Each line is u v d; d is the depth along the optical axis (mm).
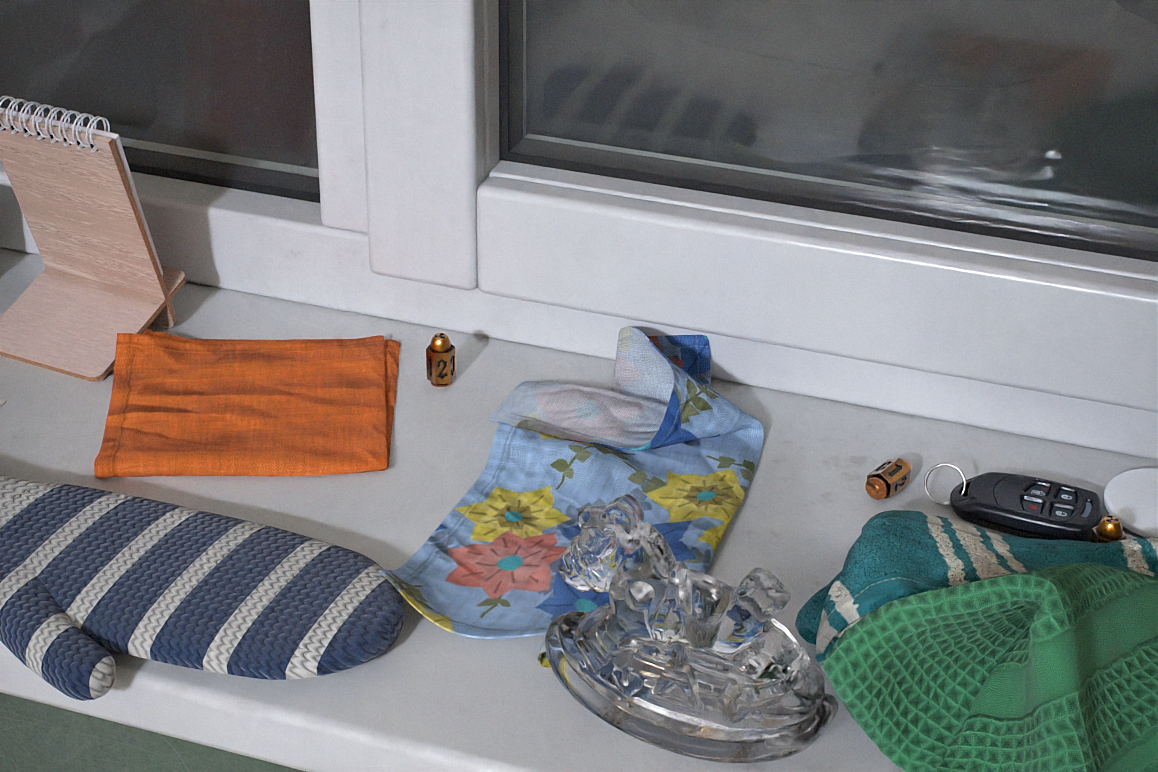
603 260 1009
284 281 1112
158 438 982
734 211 994
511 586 880
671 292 1004
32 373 1046
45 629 821
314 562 864
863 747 793
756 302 990
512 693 820
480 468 970
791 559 906
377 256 1056
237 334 1086
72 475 961
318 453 969
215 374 1038
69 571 857
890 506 945
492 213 1019
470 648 846
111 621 831
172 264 1134
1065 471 973
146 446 973
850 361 1013
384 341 1075
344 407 1010
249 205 1112
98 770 1234
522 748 790
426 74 994
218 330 1090
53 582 851
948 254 953
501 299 1068
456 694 819
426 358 1034
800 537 921
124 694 833
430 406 1021
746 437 992
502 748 790
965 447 992
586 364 1061
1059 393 958
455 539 914
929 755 774
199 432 988
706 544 898
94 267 1081
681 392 968
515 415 1008
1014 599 744
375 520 930
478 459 977
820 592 854
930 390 1005
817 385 1026
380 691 820
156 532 883
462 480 960
